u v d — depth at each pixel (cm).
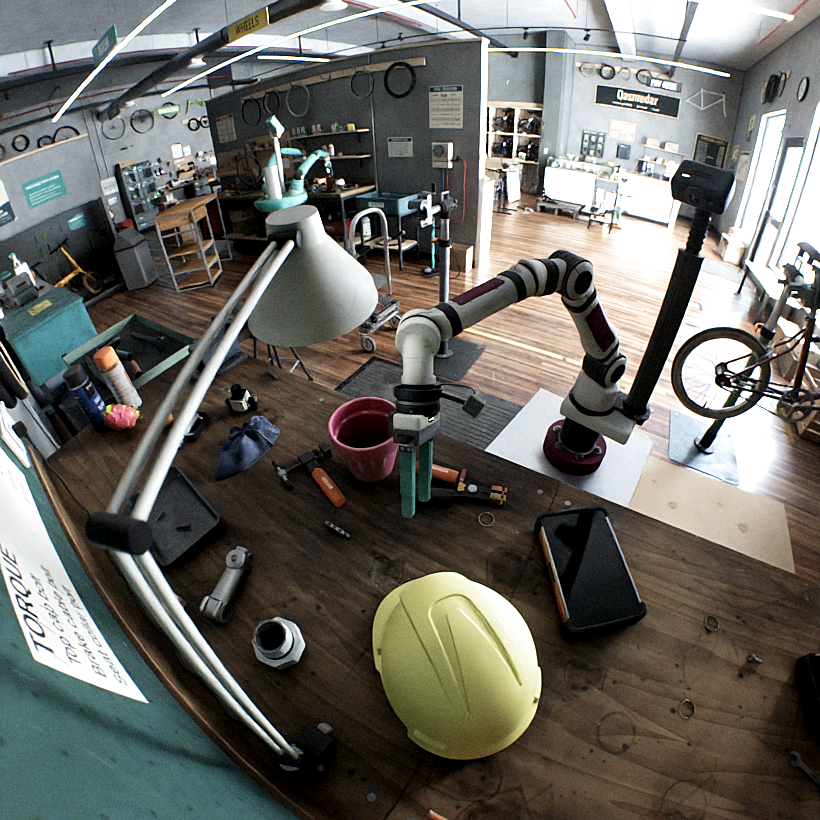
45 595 27.7
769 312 342.3
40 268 384.5
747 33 284.0
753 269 336.1
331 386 246.5
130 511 65.3
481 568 59.7
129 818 11.5
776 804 22.8
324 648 50.4
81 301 177.4
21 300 193.9
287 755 31.8
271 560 61.7
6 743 9.0
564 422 90.5
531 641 39.3
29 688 14.2
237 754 33.3
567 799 32.0
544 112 677.1
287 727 41.3
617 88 636.1
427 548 63.1
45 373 169.2
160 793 16.0
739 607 47.3
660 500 166.4
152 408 94.9
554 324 301.3
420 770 37.1
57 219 378.9
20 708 11.9
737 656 41.3
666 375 245.4
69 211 389.9
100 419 86.3
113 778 13.7
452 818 32.0
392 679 37.7
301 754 32.4
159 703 31.0
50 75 275.7
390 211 356.7
